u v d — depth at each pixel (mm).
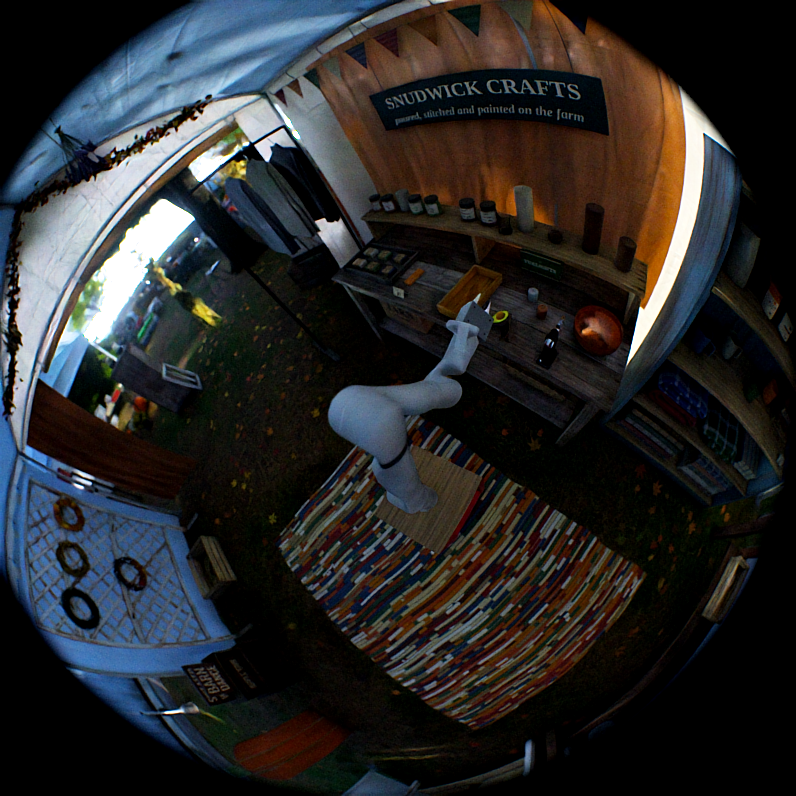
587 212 587
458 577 1171
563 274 945
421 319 1642
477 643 901
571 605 795
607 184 527
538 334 886
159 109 556
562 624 752
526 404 1283
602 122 307
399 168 1239
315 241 2759
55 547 513
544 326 889
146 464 1854
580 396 807
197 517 2126
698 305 302
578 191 663
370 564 1393
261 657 1179
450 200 1251
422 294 1213
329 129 1213
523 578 1018
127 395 5244
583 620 698
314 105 1030
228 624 1426
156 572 1294
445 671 849
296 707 833
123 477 1663
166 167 959
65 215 530
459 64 443
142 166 818
